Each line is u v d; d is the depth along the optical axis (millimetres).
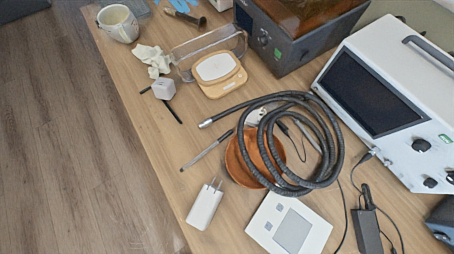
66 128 1188
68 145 1142
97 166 1090
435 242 308
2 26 1563
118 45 485
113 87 1314
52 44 1480
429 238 310
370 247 287
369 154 338
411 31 292
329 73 347
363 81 294
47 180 1058
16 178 1063
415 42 268
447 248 304
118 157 1112
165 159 364
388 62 267
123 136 1166
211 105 413
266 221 305
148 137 382
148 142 378
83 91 1301
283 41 342
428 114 240
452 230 273
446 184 269
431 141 255
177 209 328
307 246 291
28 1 1547
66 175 1069
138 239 941
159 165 359
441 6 328
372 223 300
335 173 332
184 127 391
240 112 406
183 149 372
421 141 260
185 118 400
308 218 307
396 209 328
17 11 1553
